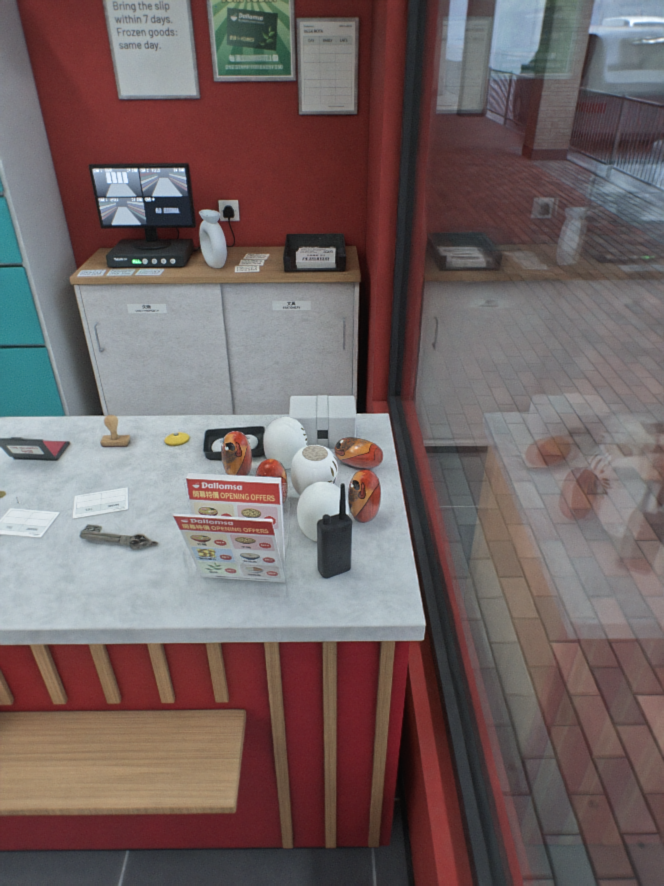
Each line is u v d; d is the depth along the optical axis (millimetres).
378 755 1259
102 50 2449
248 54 2449
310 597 1058
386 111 1994
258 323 2674
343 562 1086
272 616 1024
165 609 1038
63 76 2496
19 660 1110
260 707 1190
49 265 2624
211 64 2477
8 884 1515
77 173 2693
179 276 2521
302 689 1161
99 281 2528
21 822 1417
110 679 1122
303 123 2594
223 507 1009
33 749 1125
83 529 1207
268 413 2917
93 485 1325
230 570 1063
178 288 2564
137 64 2465
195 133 2611
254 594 1065
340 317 2662
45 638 1019
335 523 1042
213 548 1002
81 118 2578
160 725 1162
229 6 2365
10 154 2305
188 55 2449
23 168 2404
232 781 1074
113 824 1425
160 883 1515
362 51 2457
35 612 1035
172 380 2794
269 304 2628
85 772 1089
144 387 2812
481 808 1174
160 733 1149
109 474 1357
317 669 1129
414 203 2099
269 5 2364
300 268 2583
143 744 1131
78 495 1292
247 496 991
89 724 1165
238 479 980
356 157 2666
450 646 1484
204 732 1150
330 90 2518
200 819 1416
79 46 2441
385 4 1895
